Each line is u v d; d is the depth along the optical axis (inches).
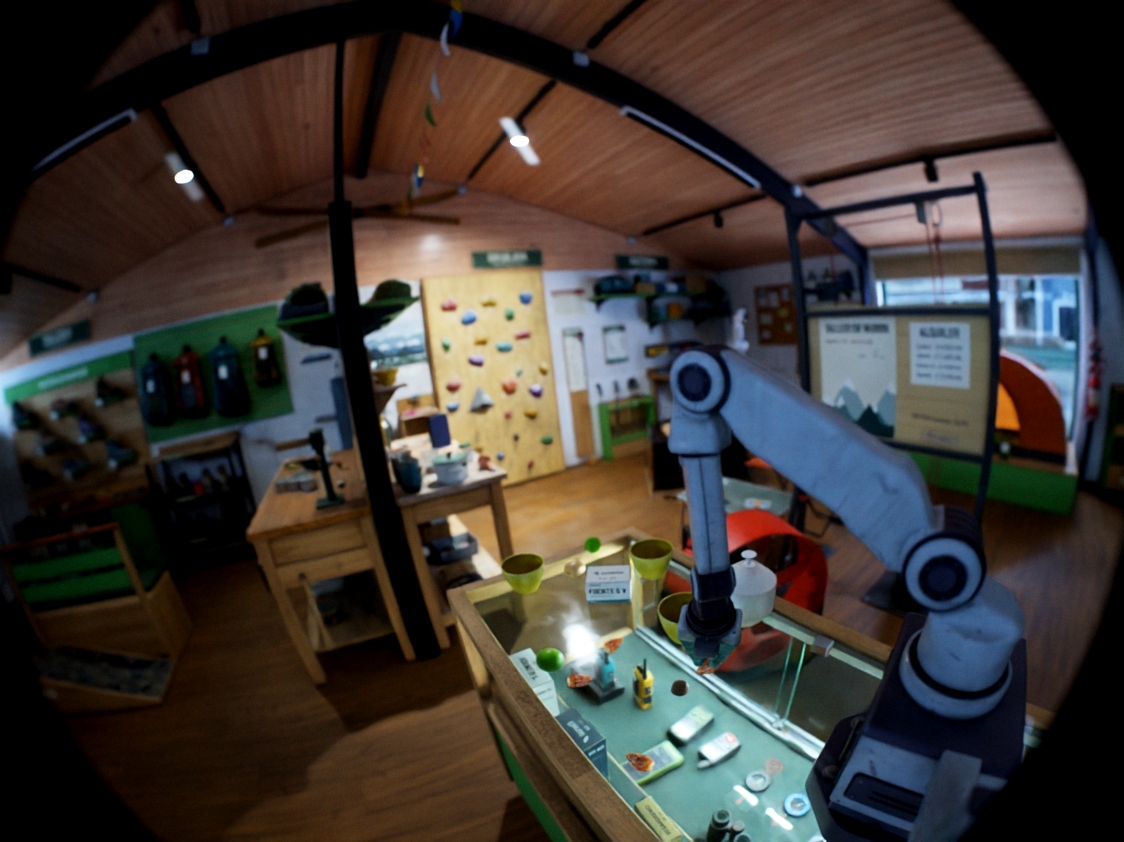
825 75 61.55
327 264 134.71
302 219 127.32
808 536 101.87
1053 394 73.39
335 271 60.70
